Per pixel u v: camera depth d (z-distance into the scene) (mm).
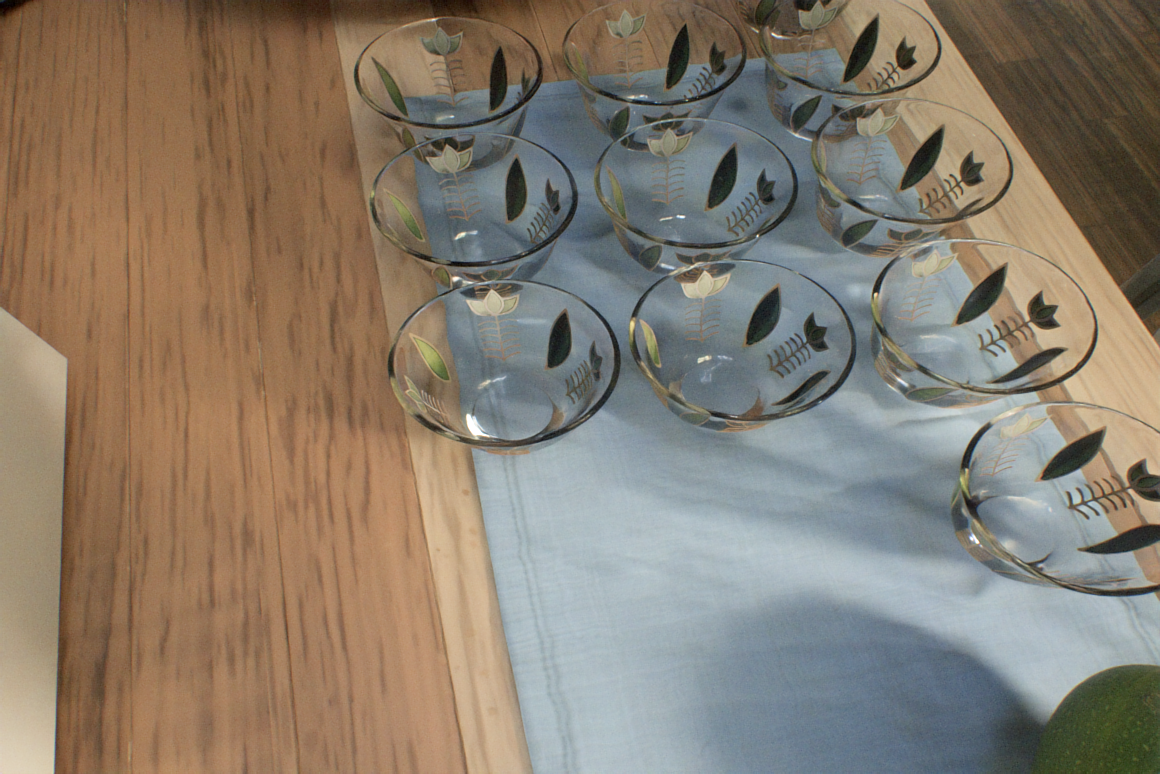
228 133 379
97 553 287
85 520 292
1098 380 325
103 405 314
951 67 407
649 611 279
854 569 287
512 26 416
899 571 287
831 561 288
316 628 276
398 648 274
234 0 422
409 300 338
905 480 303
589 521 294
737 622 278
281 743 259
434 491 299
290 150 375
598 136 380
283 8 419
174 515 294
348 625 277
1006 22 1748
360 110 387
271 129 381
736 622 278
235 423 311
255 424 311
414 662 272
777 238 355
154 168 369
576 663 271
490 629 277
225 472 302
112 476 300
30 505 266
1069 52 1708
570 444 307
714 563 287
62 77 394
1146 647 276
